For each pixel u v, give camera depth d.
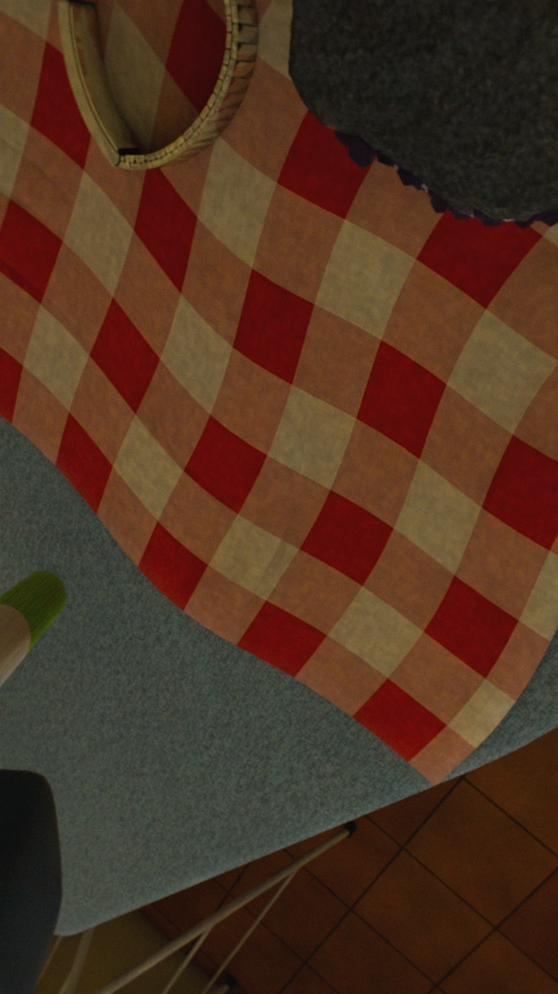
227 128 0.286
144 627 0.382
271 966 1.746
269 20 0.268
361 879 1.554
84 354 0.344
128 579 0.376
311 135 0.274
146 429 0.343
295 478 0.320
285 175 0.282
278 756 0.372
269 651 0.352
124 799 0.428
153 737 0.403
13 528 0.398
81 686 0.414
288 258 0.292
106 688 0.406
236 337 0.311
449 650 0.314
